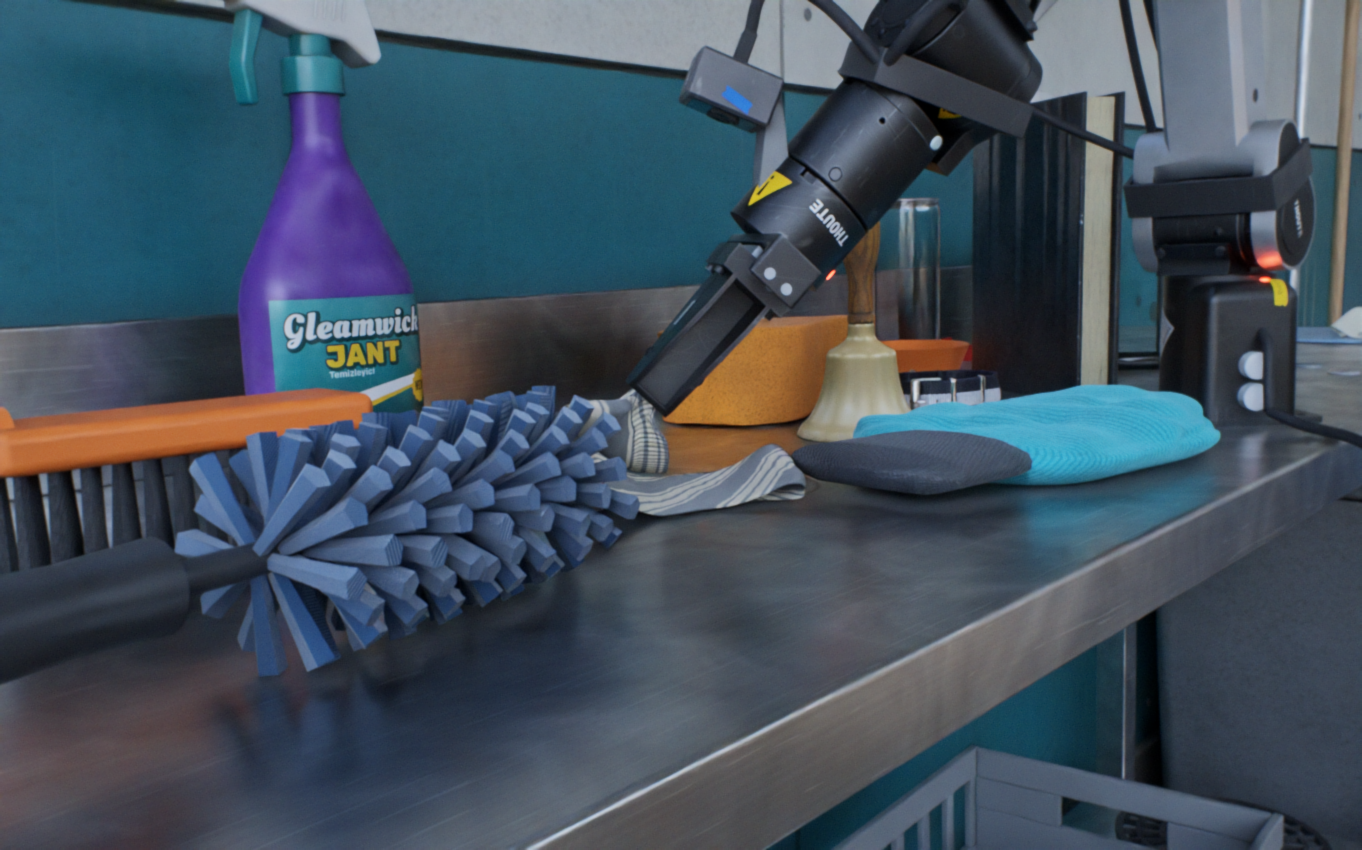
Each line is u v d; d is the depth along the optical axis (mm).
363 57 734
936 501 615
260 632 379
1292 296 808
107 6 735
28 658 309
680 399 629
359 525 366
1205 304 812
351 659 402
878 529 559
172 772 319
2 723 359
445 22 913
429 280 918
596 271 1047
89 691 382
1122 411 671
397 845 274
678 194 1117
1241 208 808
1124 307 1885
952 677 412
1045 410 701
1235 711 1863
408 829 282
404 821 286
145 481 486
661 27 1085
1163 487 631
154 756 330
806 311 1249
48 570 321
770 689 362
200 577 356
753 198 622
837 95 621
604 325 1035
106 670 401
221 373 784
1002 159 1026
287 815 291
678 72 1118
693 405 900
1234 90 797
